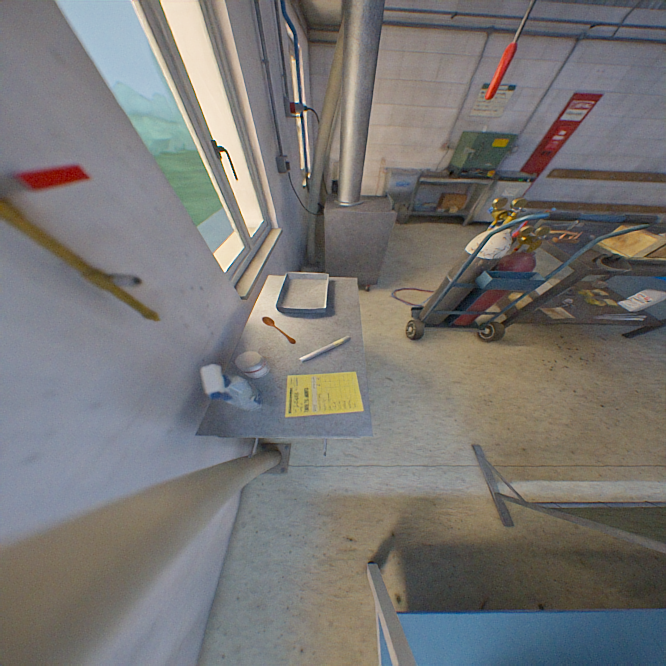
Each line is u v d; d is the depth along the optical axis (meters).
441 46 2.290
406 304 2.022
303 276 0.986
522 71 2.442
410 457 1.102
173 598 0.551
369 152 3.131
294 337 0.741
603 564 0.855
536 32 2.191
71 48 0.303
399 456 1.103
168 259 0.493
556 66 2.409
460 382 1.433
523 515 0.954
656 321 1.635
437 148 3.085
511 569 0.836
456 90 2.576
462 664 0.572
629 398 1.395
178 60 0.557
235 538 0.868
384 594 0.655
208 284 0.653
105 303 0.361
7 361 0.254
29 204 0.268
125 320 0.397
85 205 0.327
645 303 1.627
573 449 1.159
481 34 2.222
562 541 0.899
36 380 0.280
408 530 0.905
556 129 2.882
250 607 0.749
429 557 0.851
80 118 0.317
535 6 2.078
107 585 0.093
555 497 1.005
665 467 1.114
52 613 0.073
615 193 3.633
